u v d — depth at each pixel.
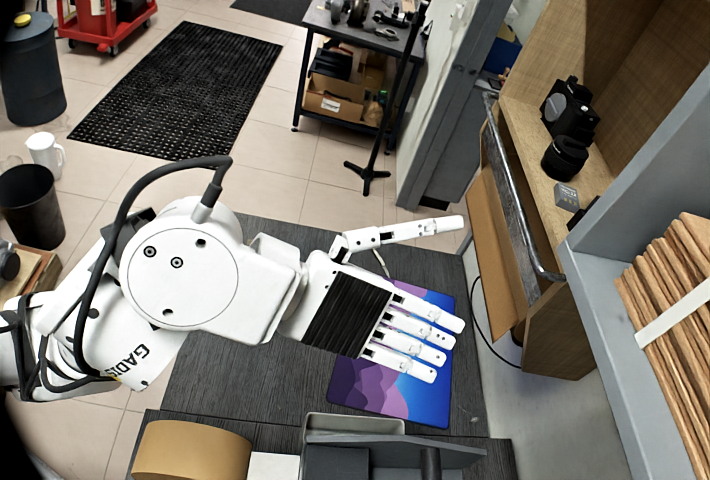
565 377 0.713
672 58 0.642
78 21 2.441
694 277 0.265
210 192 0.251
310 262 0.343
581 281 0.322
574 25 0.709
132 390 1.395
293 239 1.165
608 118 0.780
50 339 0.354
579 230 0.337
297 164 2.574
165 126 2.377
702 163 0.280
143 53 2.817
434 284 1.234
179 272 0.255
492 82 2.204
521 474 0.824
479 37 1.860
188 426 0.536
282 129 2.763
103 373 0.328
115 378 0.277
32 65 1.798
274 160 2.525
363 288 0.358
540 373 0.692
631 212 0.313
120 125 2.249
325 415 0.685
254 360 0.894
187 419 0.679
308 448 0.580
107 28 2.453
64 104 2.159
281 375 0.893
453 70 1.985
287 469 0.615
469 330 1.162
